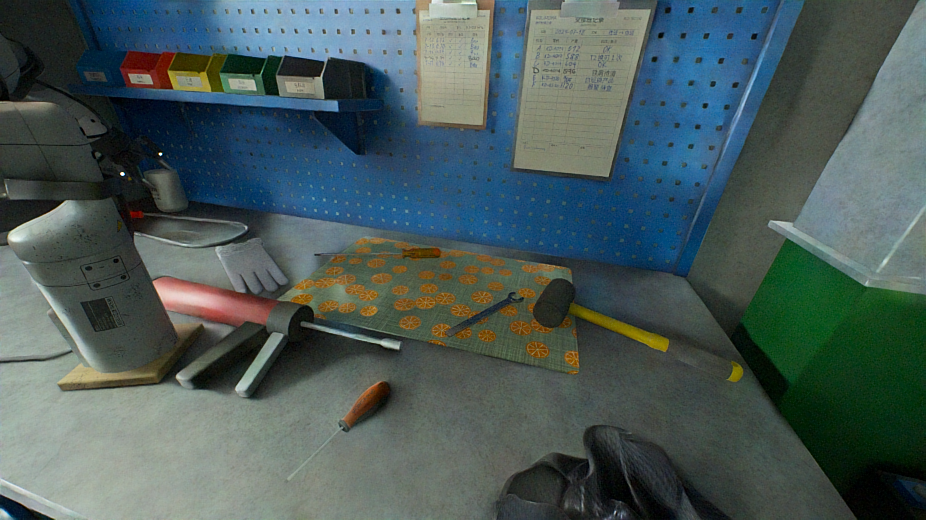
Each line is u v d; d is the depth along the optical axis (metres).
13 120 0.310
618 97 0.631
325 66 0.617
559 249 0.829
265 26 0.771
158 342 0.453
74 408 0.398
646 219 0.742
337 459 0.358
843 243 0.482
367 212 0.929
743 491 0.347
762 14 0.548
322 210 0.967
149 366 0.442
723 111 0.620
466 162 0.791
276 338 0.476
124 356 0.425
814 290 0.518
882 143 0.449
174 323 0.543
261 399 0.421
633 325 0.595
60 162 0.333
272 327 0.491
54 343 0.491
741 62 0.582
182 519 0.303
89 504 0.310
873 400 0.507
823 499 0.344
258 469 0.345
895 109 0.439
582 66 0.623
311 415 0.404
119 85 0.749
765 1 0.541
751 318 0.650
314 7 0.724
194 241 0.819
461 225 0.871
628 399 0.447
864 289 0.443
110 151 0.822
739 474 0.363
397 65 0.733
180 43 0.846
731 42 0.574
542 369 0.489
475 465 0.359
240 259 0.728
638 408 0.435
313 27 0.744
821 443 0.565
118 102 0.797
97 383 0.421
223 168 0.993
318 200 0.955
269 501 0.319
